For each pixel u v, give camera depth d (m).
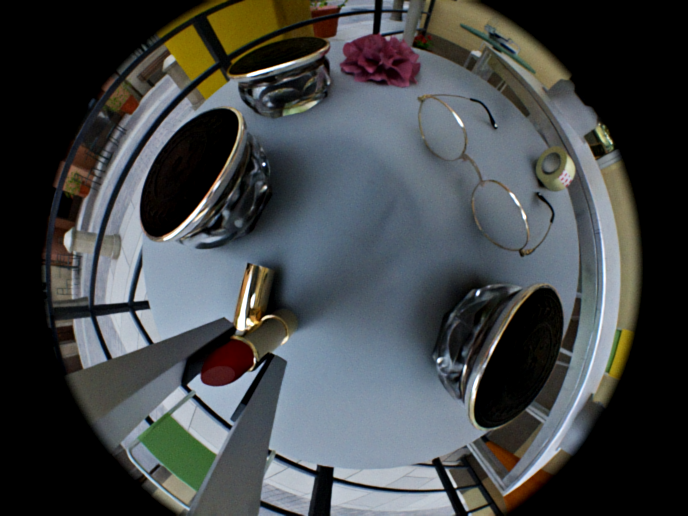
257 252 0.114
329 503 0.259
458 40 0.530
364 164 0.116
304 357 0.109
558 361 0.555
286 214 0.115
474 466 0.570
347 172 0.115
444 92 0.120
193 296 0.114
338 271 0.112
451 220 0.112
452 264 0.110
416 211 0.113
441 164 0.114
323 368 0.109
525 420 0.545
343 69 0.120
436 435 0.101
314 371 0.109
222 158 0.060
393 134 0.117
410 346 0.108
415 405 0.105
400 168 0.115
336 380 0.108
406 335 0.108
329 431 0.105
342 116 0.119
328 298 0.111
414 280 0.110
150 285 0.116
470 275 0.109
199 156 0.060
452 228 0.111
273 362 0.061
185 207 0.059
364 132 0.117
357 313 0.110
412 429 0.103
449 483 0.415
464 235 0.111
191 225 0.061
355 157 0.116
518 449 0.380
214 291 0.114
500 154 0.114
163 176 0.061
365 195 0.114
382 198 0.114
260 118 0.122
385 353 0.108
